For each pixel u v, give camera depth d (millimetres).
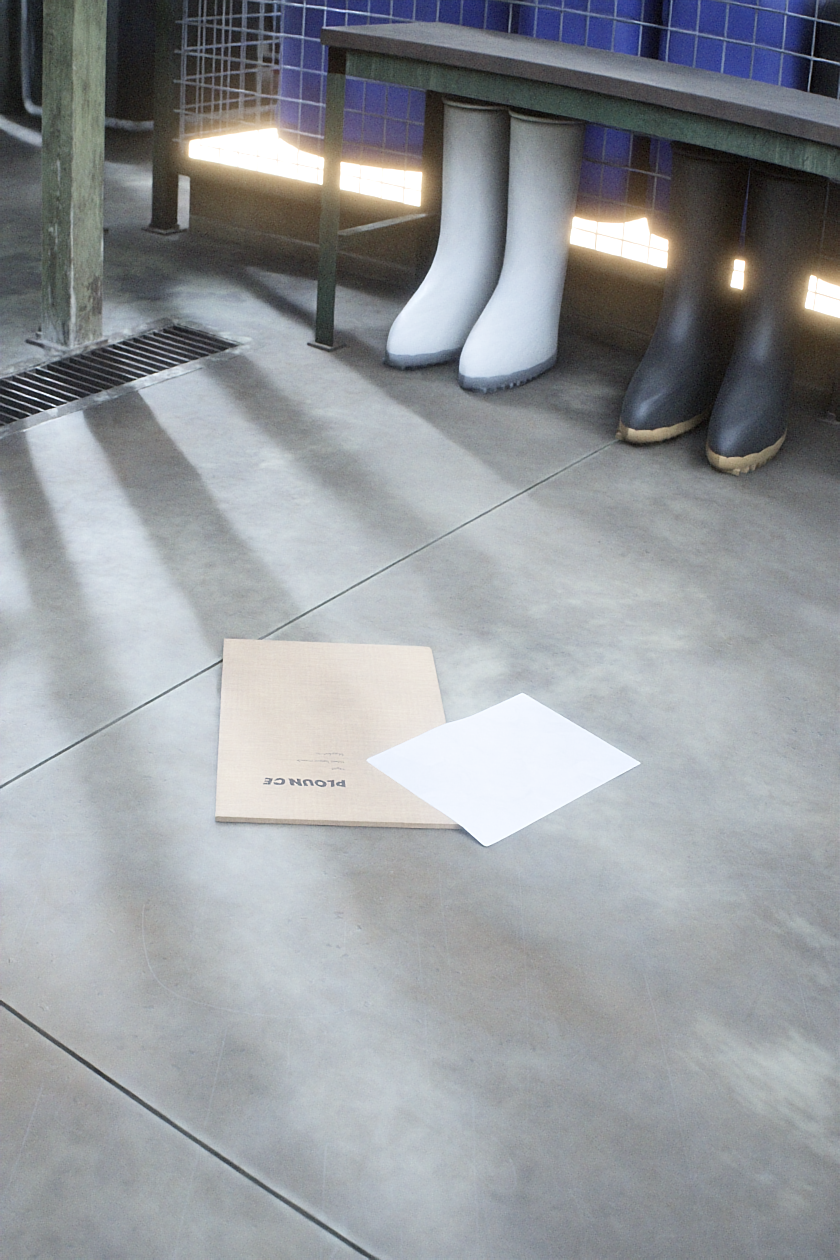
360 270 2795
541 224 2252
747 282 2082
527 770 1325
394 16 2686
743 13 2242
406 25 2329
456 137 2274
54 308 2261
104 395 2103
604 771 1333
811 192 2005
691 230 2086
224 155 2913
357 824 1232
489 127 2268
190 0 4172
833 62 2121
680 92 1887
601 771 1332
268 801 1245
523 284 2272
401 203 2660
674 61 2335
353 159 2807
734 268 2158
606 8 2387
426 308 2307
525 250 2266
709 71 2176
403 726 1366
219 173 2876
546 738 1375
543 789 1300
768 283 2049
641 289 2462
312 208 2822
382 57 2155
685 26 2306
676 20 2312
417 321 2295
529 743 1365
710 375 2178
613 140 2461
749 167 2097
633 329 2492
